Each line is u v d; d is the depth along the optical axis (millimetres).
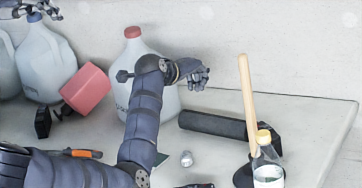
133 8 2299
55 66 2338
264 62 2194
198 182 1903
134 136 1643
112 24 2365
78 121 2253
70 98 2227
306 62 2134
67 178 1412
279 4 2080
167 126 2150
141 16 2301
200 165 1964
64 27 2456
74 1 2384
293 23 2090
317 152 1927
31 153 1378
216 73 2287
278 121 2079
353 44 2042
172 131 2124
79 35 2445
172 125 2150
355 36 2028
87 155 2059
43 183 1355
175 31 2275
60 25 2459
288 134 2018
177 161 1996
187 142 2064
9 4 1692
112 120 2227
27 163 1333
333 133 1987
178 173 1949
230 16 2167
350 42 2043
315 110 2095
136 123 1666
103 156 2072
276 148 1917
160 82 1746
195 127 2071
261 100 2186
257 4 2109
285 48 2141
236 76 2261
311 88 2169
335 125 2017
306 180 1837
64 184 1407
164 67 1780
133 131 1653
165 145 2069
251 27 2155
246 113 1780
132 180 1550
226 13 2167
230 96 2234
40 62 2324
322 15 2040
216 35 2219
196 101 2241
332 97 2153
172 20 2260
